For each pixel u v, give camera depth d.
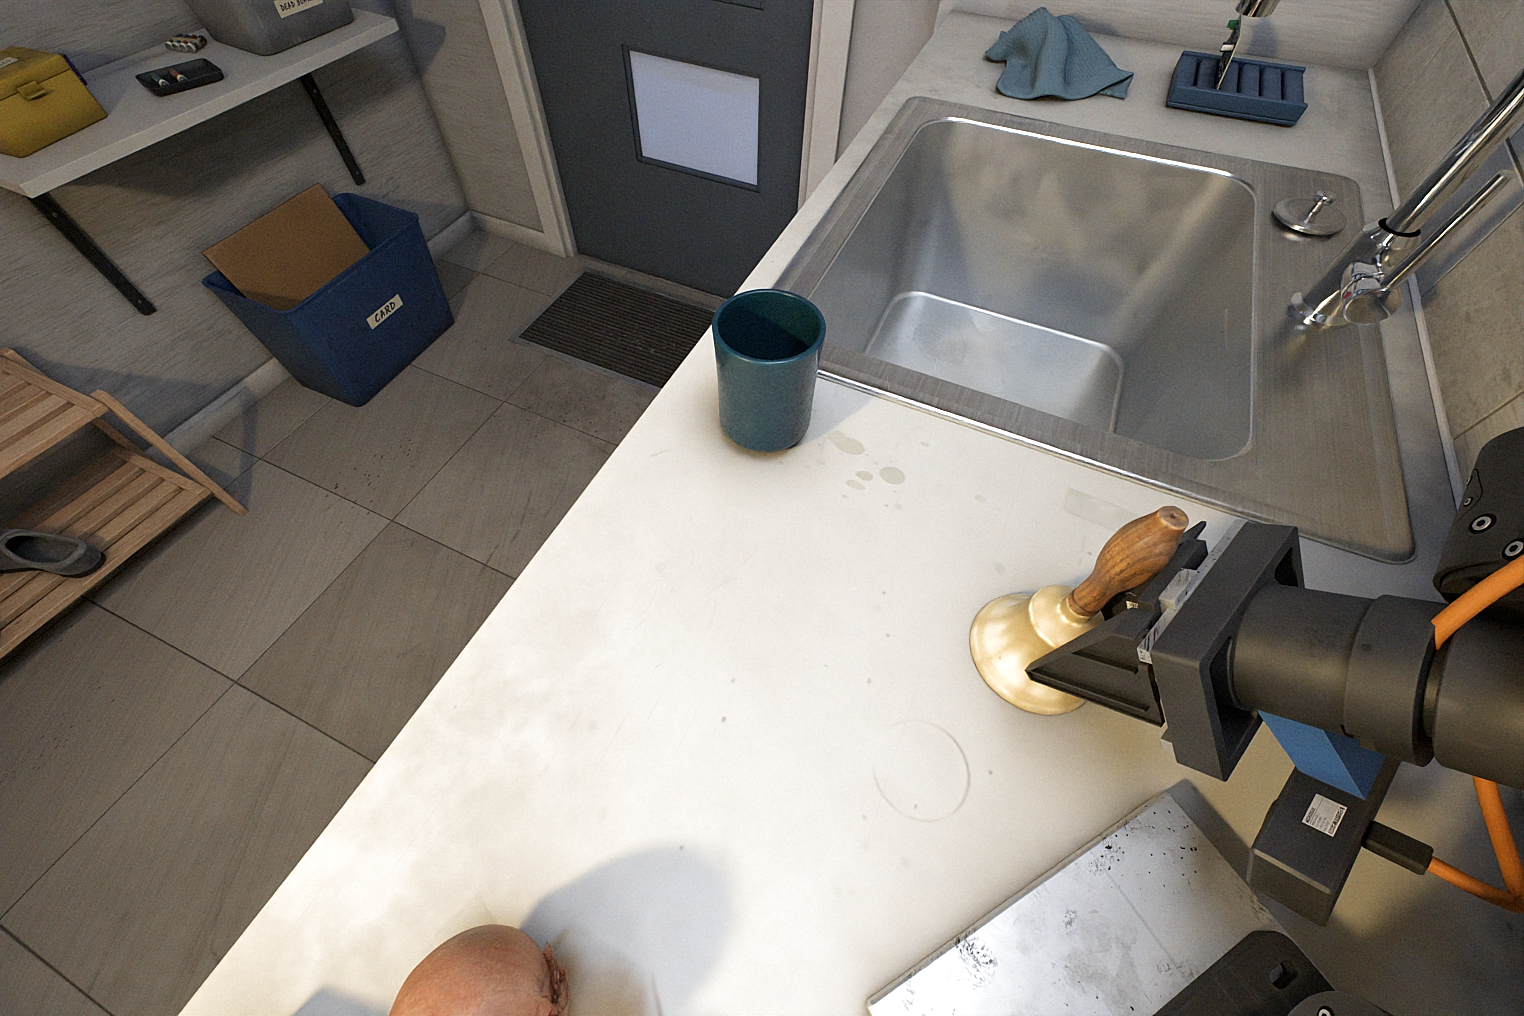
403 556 1.477
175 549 1.481
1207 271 0.763
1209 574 0.281
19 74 1.043
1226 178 0.746
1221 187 0.753
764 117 1.534
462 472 1.622
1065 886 0.318
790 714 0.380
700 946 0.313
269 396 1.767
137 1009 1.006
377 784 0.354
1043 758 0.366
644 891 0.326
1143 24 0.964
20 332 1.303
